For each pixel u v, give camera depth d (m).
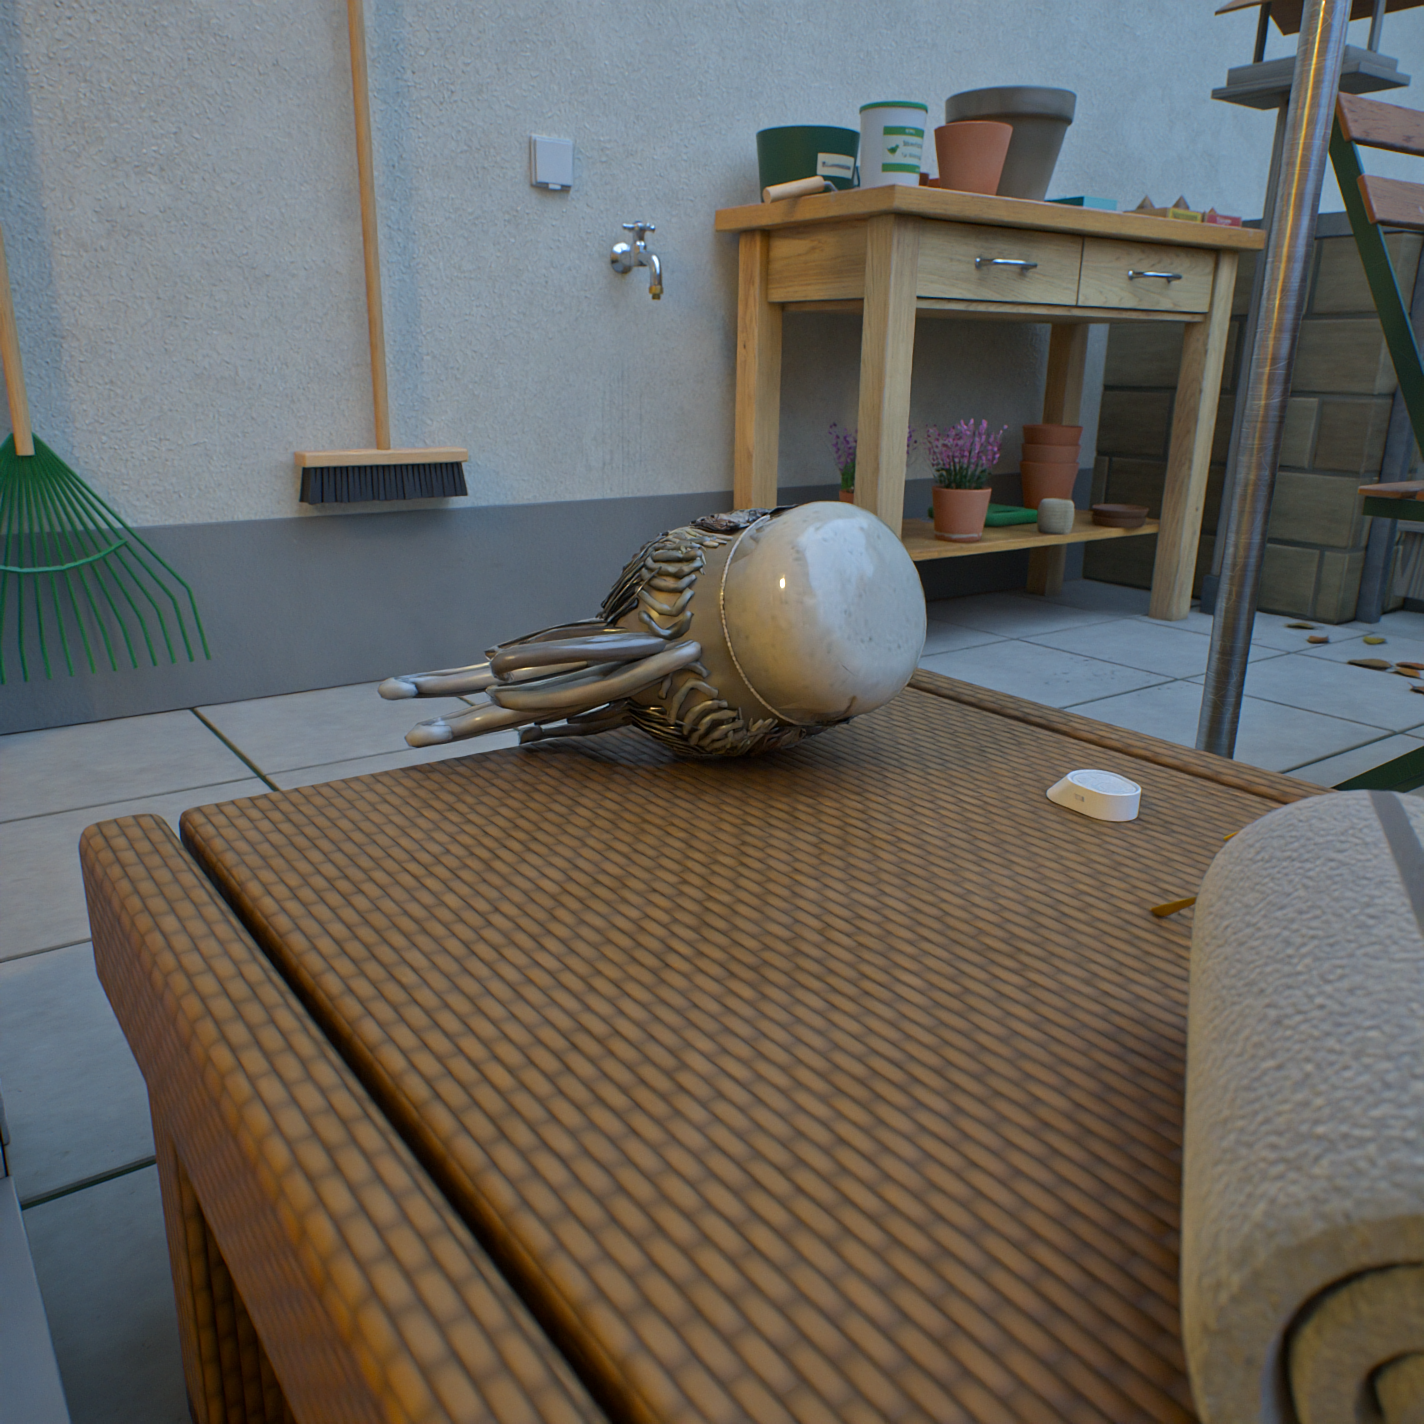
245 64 1.801
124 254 1.768
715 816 0.663
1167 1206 0.363
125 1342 0.718
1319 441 2.725
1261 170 3.337
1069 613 2.841
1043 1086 0.421
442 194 2.019
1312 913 0.334
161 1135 0.579
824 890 0.573
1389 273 1.122
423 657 2.202
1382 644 2.573
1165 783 0.727
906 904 0.559
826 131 2.170
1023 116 2.228
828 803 0.685
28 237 1.695
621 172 2.202
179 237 1.805
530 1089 0.414
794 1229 0.350
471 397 2.136
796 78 2.375
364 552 2.088
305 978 0.493
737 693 0.688
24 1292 0.633
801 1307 0.321
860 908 0.554
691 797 0.691
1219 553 2.819
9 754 1.737
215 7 1.761
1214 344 2.598
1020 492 3.070
